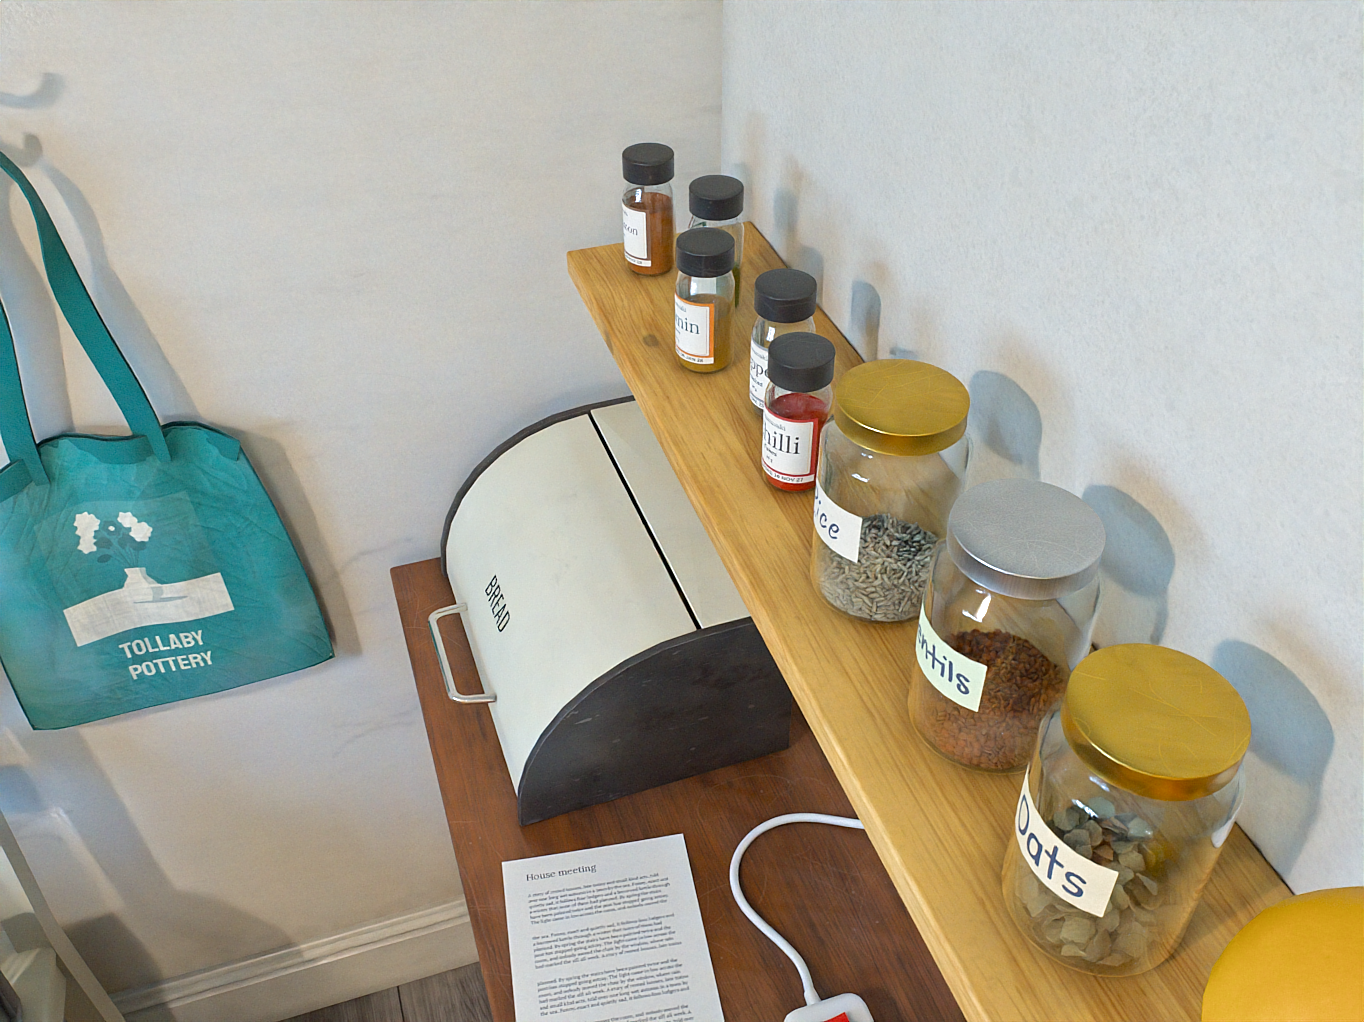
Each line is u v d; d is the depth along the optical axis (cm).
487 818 105.3
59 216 100.5
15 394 104.8
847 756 65.9
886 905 98.6
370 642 138.8
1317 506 52.9
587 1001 92.6
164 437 112.2
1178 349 59.4
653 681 98.9
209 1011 167.2
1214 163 54.4
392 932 169.7
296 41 98.2
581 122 109.8
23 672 121.6
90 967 156.9
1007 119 69.2
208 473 116.0
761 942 96.3
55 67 93.9
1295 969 41.2
